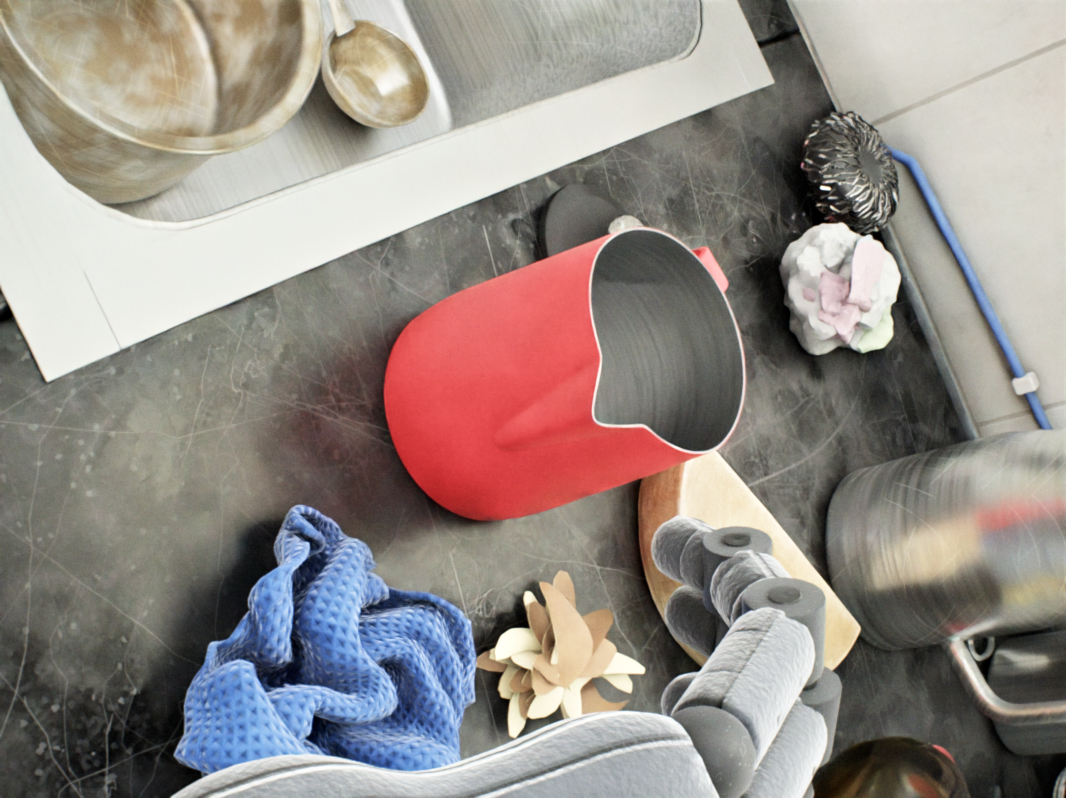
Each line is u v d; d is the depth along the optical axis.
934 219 0.761
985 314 0.755
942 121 0.734
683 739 0.209
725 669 0.229
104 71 0.651
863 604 0.637
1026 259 0.735
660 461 0.432
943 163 0.744
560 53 0.758
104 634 0.381
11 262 0.386
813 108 0.753
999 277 0.749
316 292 0.469
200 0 0.689
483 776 0.195
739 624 0.246
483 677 0.480
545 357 0.421
